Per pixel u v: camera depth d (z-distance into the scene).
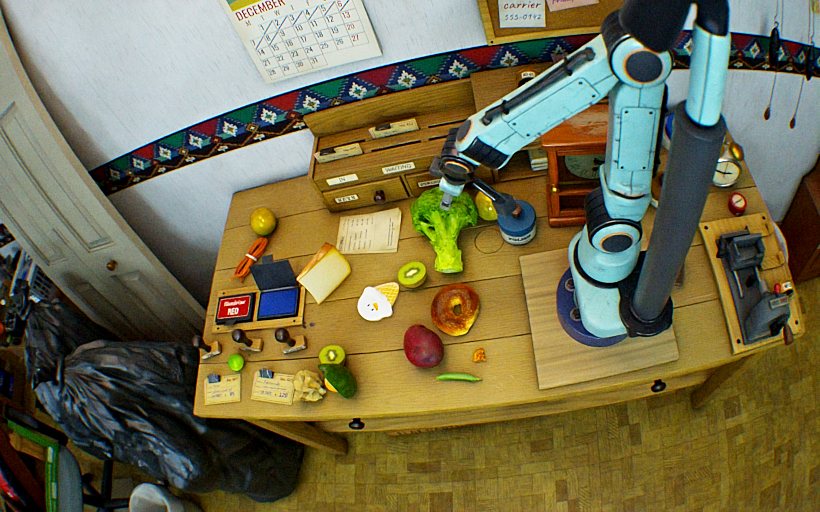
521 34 0.889
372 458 1.581
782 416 1.150
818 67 0.752
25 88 0.778
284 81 1.011
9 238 1.498
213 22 0.847
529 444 1.460
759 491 1.044
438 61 0.976
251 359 1.033
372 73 1.004
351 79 1.017
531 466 1.418
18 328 1.425
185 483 1.076
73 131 1.055
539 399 0.831
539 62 0.965
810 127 0.975
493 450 1.484
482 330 0.922
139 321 1.583
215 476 1.181
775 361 1.270
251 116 1.097
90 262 1.314
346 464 1.592
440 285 0.999
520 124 0.481
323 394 0.931
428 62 0.978
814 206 1.118
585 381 0.811
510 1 0.820
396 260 1.060
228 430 1.255
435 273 1.016
